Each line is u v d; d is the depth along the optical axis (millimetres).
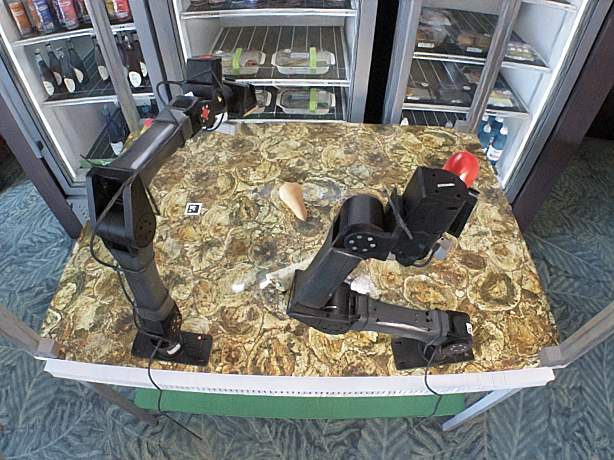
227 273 953
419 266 537
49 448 1400
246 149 1267
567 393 1521
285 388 772
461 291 908
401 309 699
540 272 1961
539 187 1662
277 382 780
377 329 691
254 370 794
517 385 778
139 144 570
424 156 1238
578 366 1600
